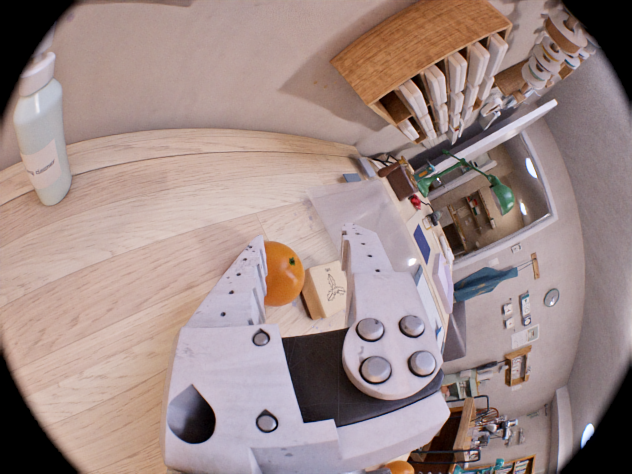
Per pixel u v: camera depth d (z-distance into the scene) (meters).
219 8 0.075
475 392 1.750
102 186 0.096
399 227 0.453
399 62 0.156
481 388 1.720
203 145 0.185
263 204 0.217
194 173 0.168
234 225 0.182
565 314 1.044
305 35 0.144
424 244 0.609
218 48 0.117
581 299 0.869
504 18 0.063
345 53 0.182
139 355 0.083
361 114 0.380
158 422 0.065
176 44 0.087
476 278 1.787
